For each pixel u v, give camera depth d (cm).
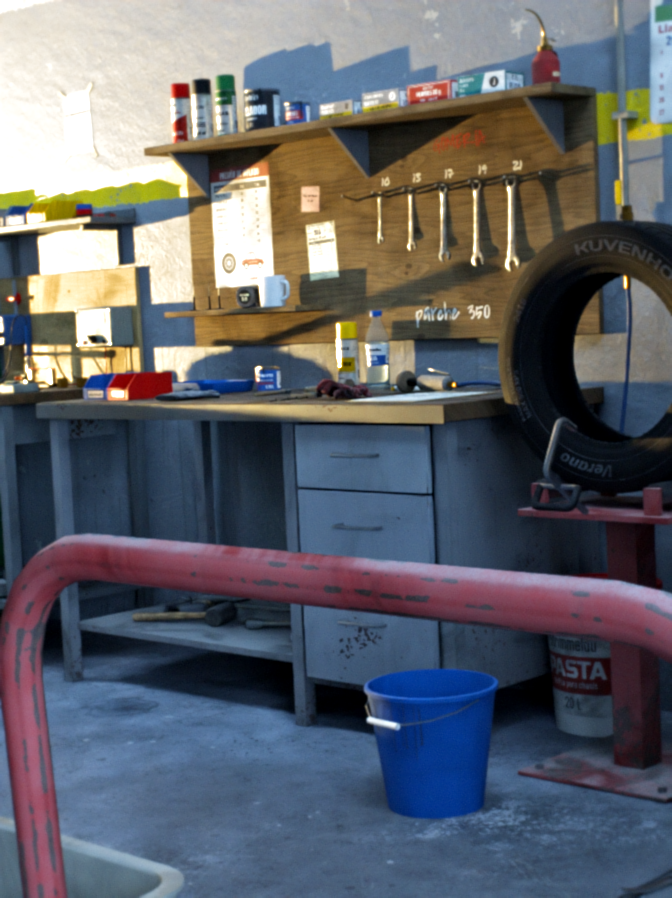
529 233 447.5
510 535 418.1
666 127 418.1
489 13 452.9
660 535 430.1
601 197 433.3
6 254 615.6
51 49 586.3
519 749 402.7
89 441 591.4
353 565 75.4
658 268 355.2
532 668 426.0
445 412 388.8
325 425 418.3
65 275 588.8
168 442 561.7
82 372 587.1
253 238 521.2
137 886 154.1
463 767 349.6
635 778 369.3
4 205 613.8
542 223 444.3
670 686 432.1
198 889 313.6
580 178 434.6
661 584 414.4
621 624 64.8
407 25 473.2
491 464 411.8
